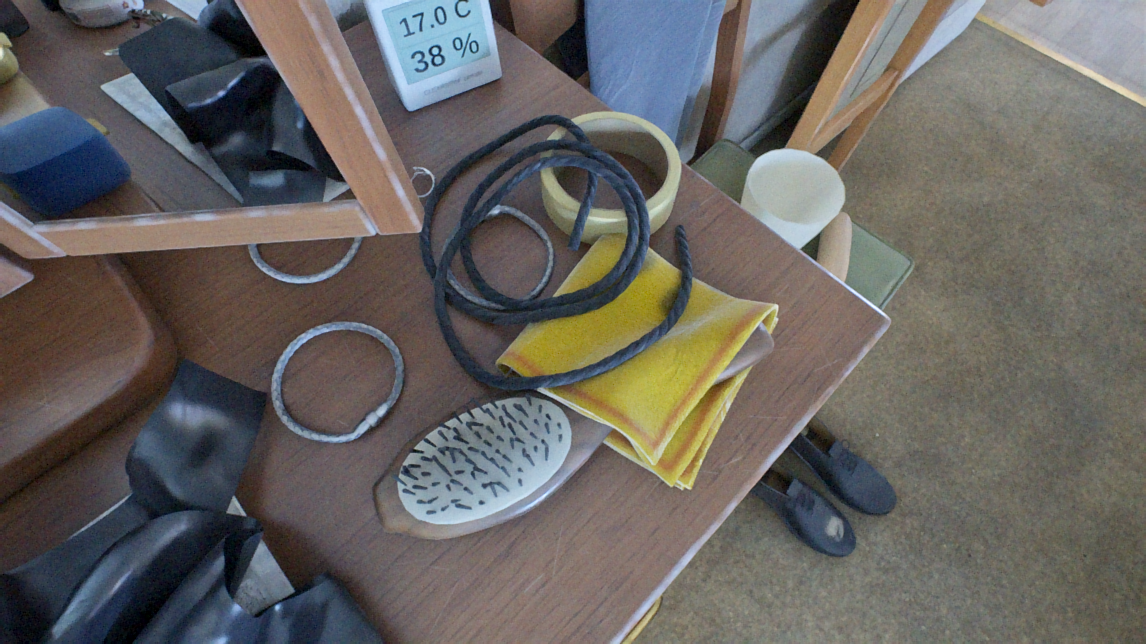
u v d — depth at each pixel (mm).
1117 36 1778
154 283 328
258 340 313
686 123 862
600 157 326
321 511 272
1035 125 1589
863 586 1032
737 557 1050
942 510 1097
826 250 775
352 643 232
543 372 285
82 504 271
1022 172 1506
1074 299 1326
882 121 1583
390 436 290
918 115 1597
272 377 303
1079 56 1730
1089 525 1090
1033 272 1359
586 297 303
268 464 282
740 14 729
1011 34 1769
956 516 1093
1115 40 1769
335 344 313
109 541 256
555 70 419
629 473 284
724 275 339
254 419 281
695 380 282
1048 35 1773
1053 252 1387
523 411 266
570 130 342
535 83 412
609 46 572
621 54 597
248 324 318
